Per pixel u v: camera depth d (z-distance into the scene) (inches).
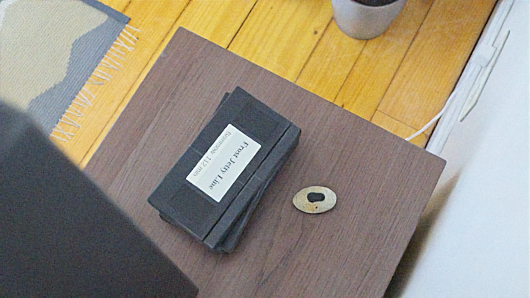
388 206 31.27
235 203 28.26
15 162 8.09
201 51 34.04
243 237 30.75
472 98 42.50
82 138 55.92
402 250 30.57
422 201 31.36
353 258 30.43
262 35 59.29
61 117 56.51
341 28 58.52
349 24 56.24
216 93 33.24
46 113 56.47
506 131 25.82
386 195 31.45
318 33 59.37
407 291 29.87
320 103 33.06
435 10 60.19
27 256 9.75
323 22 59.75
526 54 30.99
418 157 32.10
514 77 31.02
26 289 10.31
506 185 20.90
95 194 11.10
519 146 21.98
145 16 59.92
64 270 11.47
